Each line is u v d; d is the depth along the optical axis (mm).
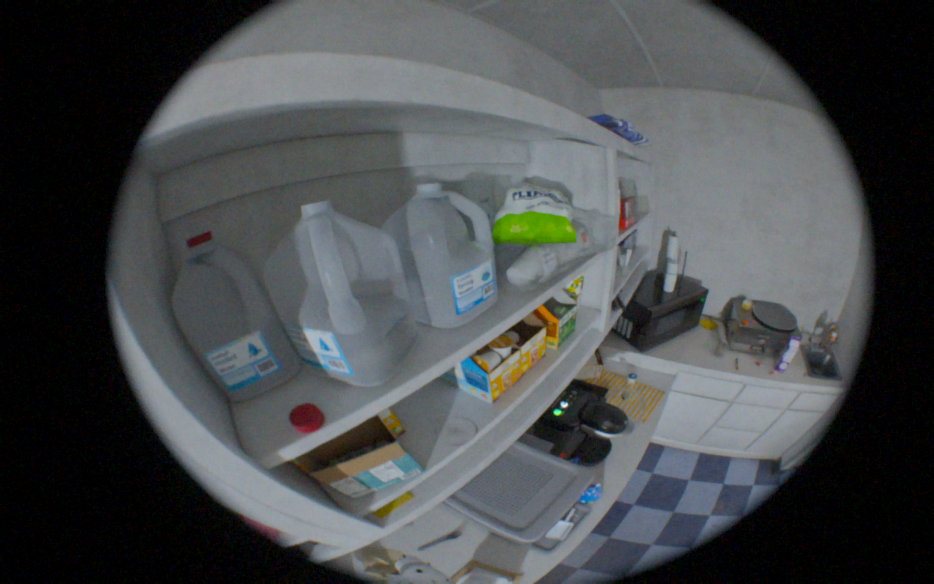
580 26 565
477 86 264
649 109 1225
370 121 358
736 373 908
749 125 848
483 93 274
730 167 1070
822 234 729
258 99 107
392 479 323
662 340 1261
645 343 1217
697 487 825
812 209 745
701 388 1065
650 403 1026
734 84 684
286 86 119
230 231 304
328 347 267
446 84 231
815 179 650
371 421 366
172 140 102
